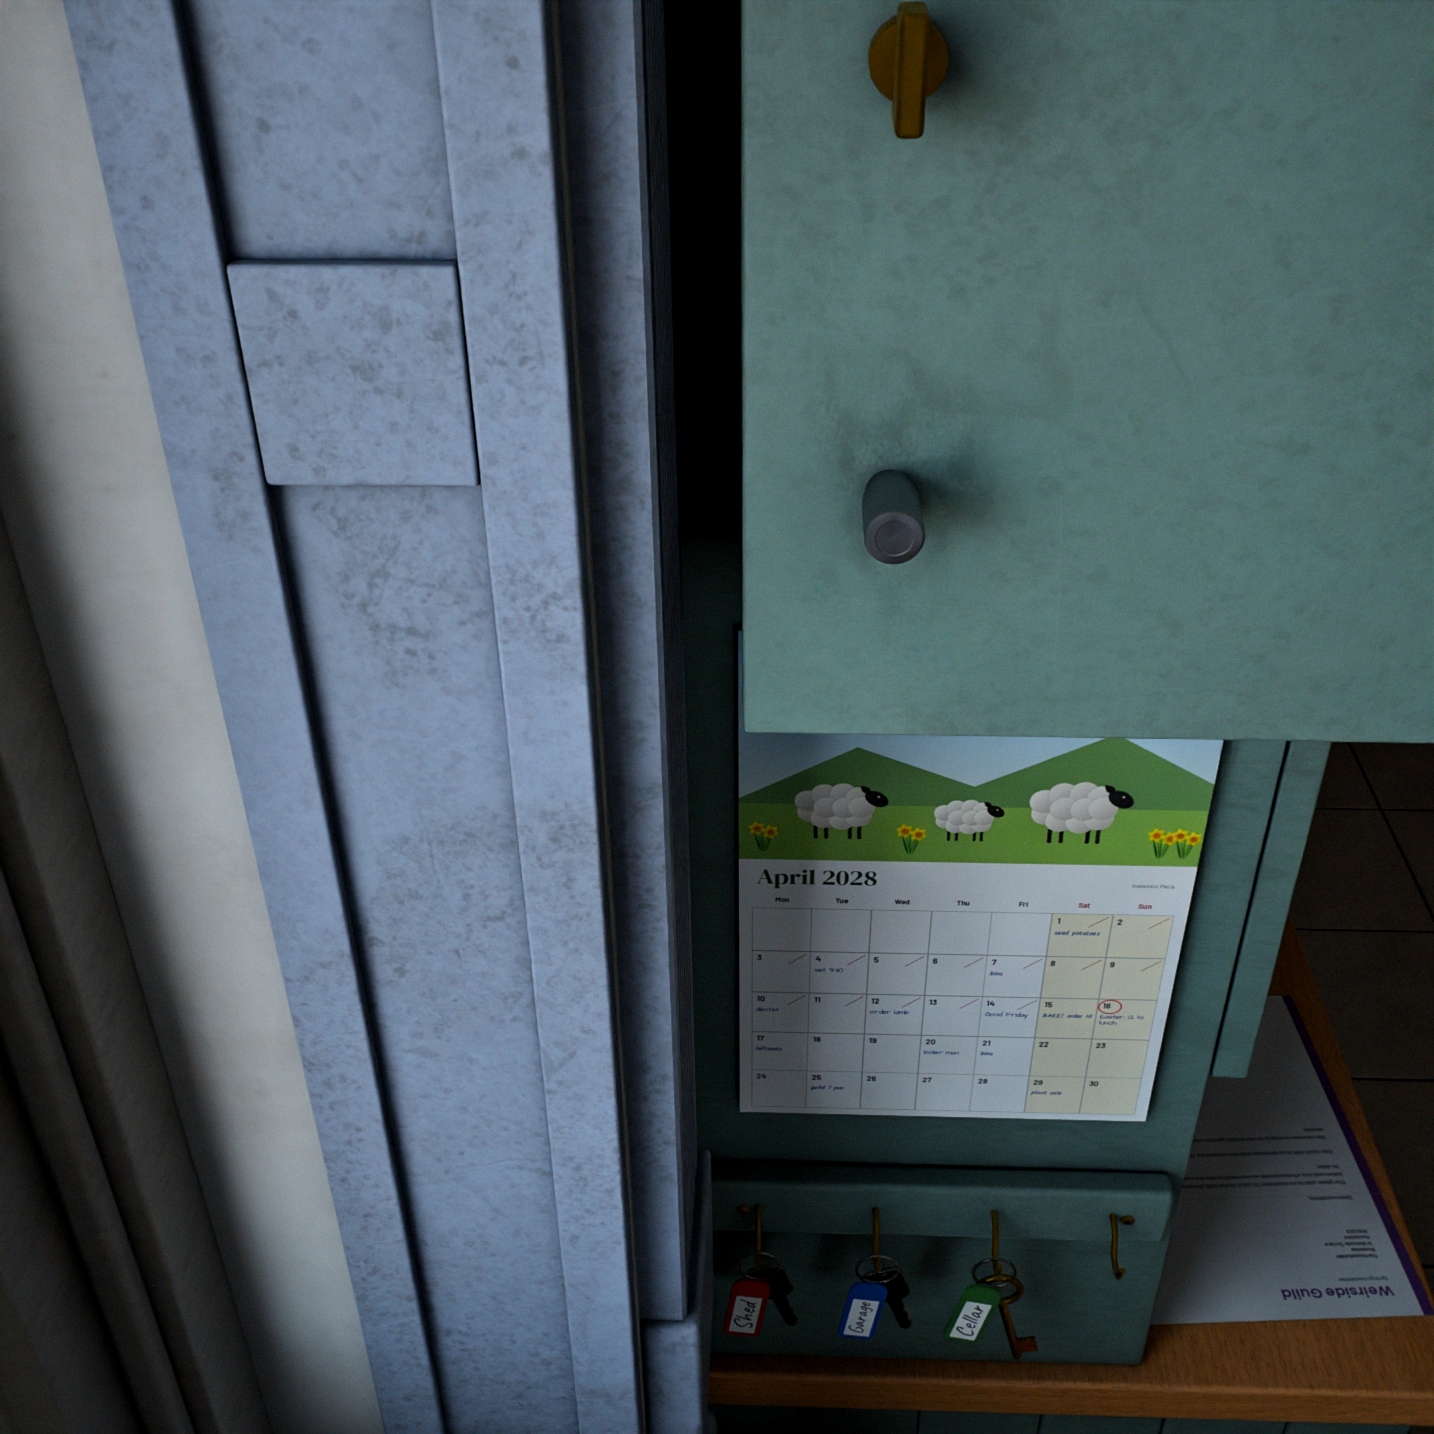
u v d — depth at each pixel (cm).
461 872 59.2
